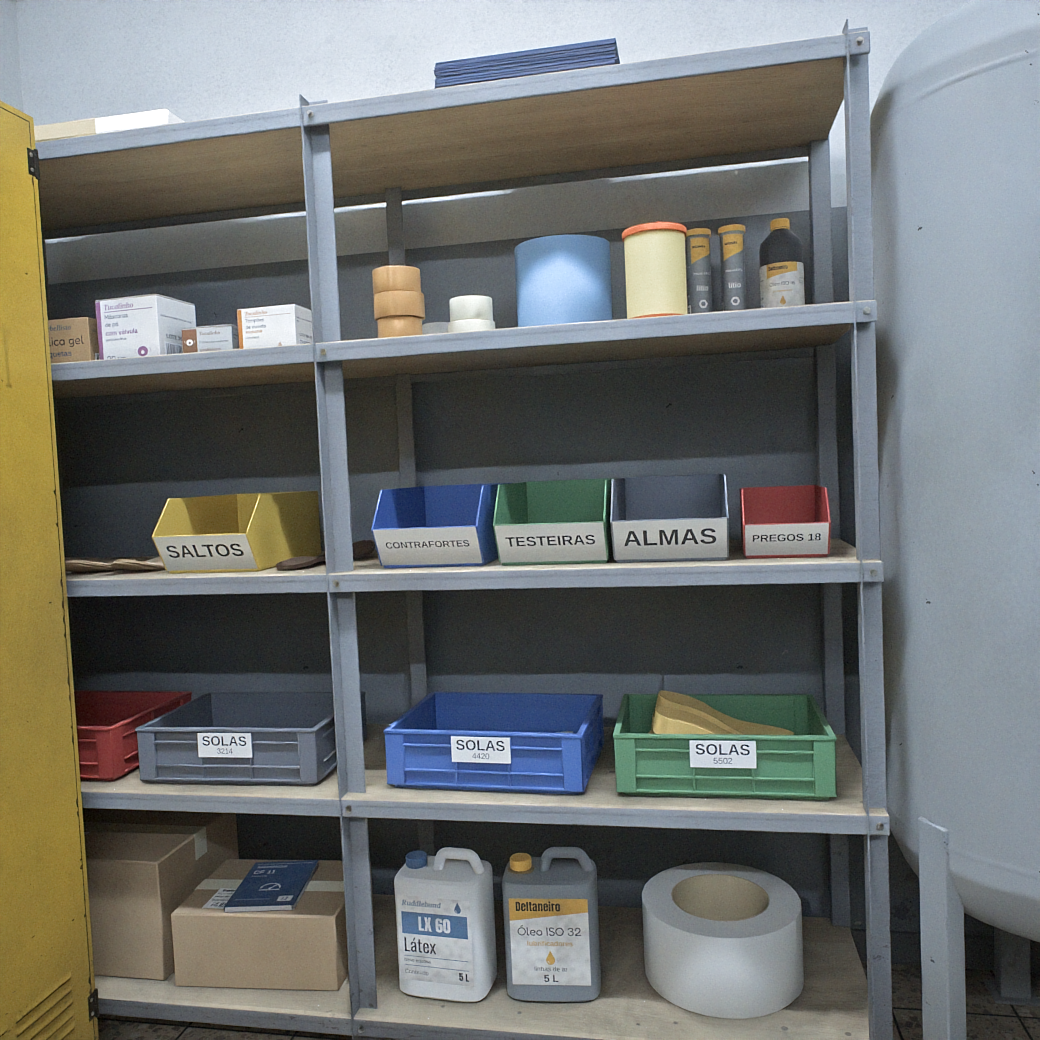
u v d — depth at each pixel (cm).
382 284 168.2
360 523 223.0
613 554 163.3
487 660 218.6
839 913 197.8
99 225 226.5
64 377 176.4
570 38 206.0
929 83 140.6
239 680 232.0
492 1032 166.8
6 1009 152.9
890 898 203.2
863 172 148.7
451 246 214.3
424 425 218.2
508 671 217.7
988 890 141.1
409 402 210.3
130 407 233.6
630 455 208.9
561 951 173.0
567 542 163.2
